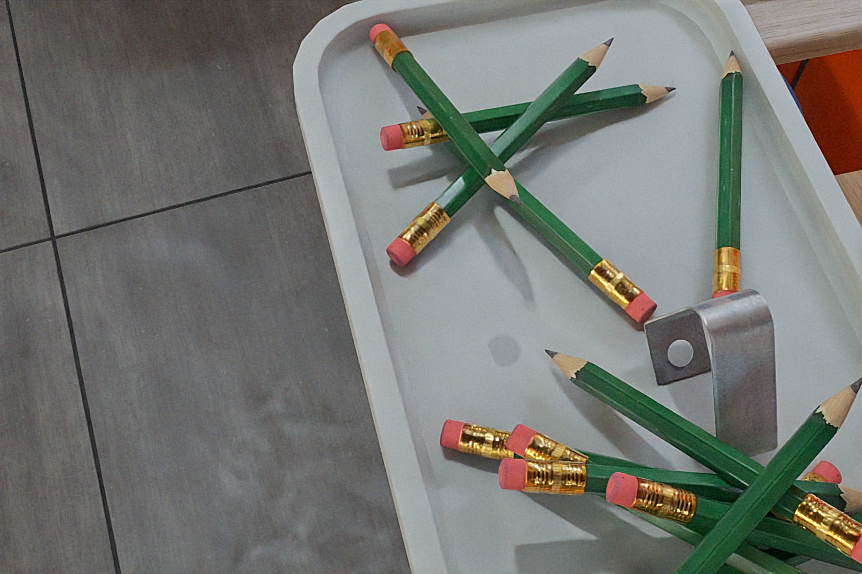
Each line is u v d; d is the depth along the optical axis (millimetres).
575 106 506
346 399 1273
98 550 1178
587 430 441
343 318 1325
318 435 1250
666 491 382
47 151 1433
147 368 1285
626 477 382
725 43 540
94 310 1320
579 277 476
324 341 1309
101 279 1342
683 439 404
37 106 1469
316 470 1229
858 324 467
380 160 504
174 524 1195
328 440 1247
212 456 1234
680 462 436
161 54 1519
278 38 1539
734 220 480
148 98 1480
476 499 426
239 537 1190
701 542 377
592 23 548
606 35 545
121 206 1394
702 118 521
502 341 460
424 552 401
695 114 522
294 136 1456
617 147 511
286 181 1420
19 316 1314
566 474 387
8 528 1187
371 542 1191
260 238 1377
